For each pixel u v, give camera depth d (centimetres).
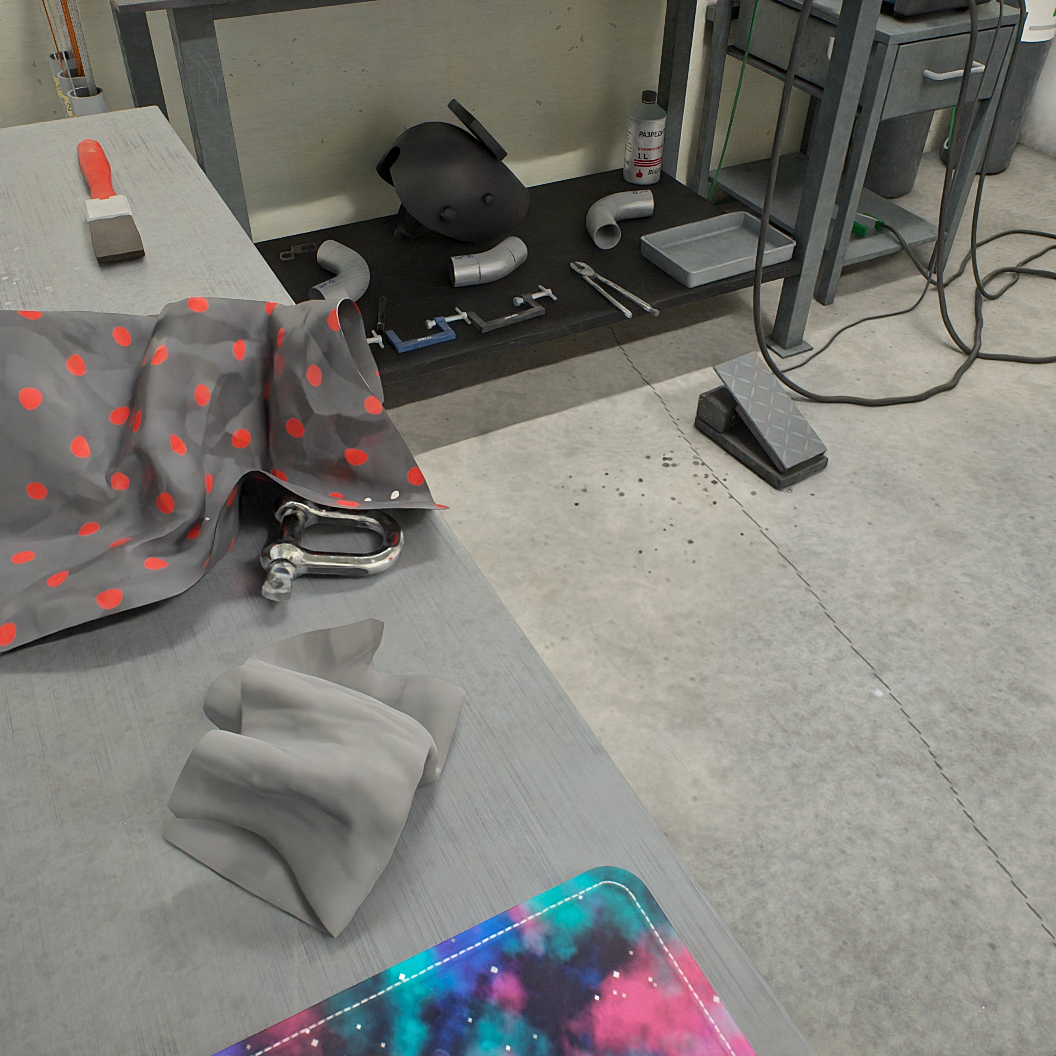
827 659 159.4
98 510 46.0
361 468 48.0
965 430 206.2
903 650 161.1
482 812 36.1
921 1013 118.6
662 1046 30.1
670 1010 30.9
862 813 138.6
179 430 45.8
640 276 206.6
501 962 31.9
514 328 190.4
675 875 34.4
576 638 161.9
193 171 78.0
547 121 247.2
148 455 44.3
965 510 187.2
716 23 247.0
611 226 219.1
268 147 218.7
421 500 48.6
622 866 34.6
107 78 195.8
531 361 223.0
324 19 208.1
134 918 33.0
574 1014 30.7
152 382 44.9
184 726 38.7
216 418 47.9
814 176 201.7
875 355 227.2
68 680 40.3
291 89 213.6
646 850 35.1
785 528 182.6
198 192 75.1
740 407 192.2
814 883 130.7
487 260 199.2
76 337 46.8
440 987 31.3
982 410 211.6
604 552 177.1
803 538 180.7
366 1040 30.1
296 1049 29.9
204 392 47.1
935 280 254.2
